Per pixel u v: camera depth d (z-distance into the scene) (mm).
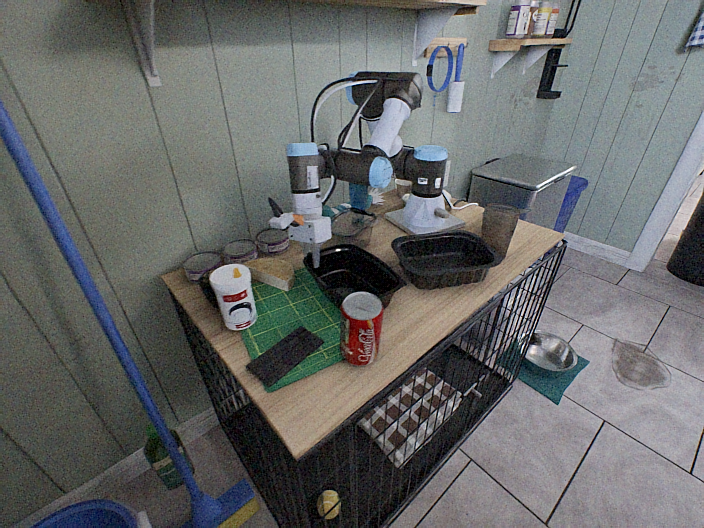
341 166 720
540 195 1423
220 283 599
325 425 495
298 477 487
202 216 873
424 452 1091
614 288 1809
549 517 948
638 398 1255
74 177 673
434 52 1130
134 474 1044
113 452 980
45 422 823
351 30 937
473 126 1513
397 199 1201
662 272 1926
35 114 602
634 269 1947
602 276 1902
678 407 1222
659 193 1753
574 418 1193
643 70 1632
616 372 1355
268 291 760
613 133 1805
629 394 1270
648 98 1655
